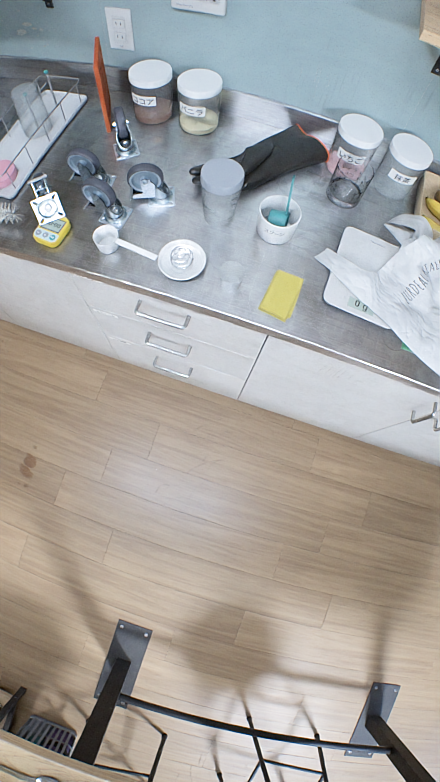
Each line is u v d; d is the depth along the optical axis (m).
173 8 0.686
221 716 1.315
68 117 0.908
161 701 1.313
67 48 0.836
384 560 1.523
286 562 1.495
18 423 1.534
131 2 0.685
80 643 1.345
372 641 1.435
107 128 0.890
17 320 1.460
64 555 1.428
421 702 1.372
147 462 1.546
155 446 1.564
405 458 1.635
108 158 0.883
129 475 1.528
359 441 1.636
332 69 0.745
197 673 1.356
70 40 0.810
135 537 1.472
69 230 0.825
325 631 1.435
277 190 0.894
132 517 1.490
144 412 1.592
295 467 1.589
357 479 1.597
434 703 1.372
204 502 1.528
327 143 0.950
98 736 0.827
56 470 1.505
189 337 1.043
